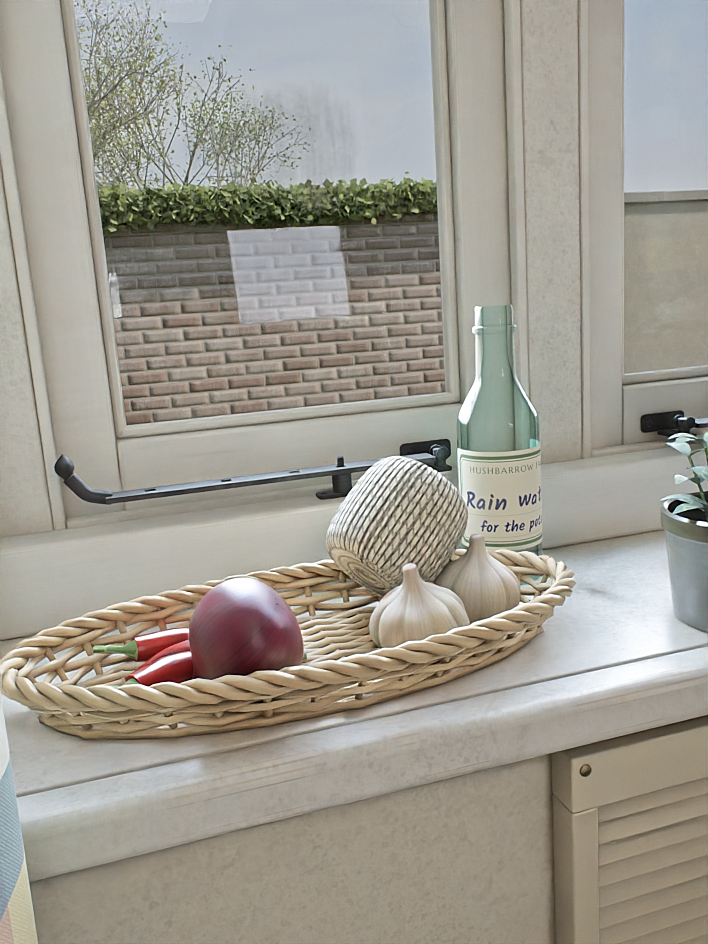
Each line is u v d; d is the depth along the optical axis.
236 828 0.383
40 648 0.460
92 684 0.469
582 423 0.707
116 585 0.571
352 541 0.496
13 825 0.298
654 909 0.481
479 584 0.496
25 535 0.577
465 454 0.585
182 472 0.625
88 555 0.562
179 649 0.469
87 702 0.389
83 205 0.573
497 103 0.649
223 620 0.407
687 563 0.493
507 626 0.443
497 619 0.443
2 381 0.564
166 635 0.480
